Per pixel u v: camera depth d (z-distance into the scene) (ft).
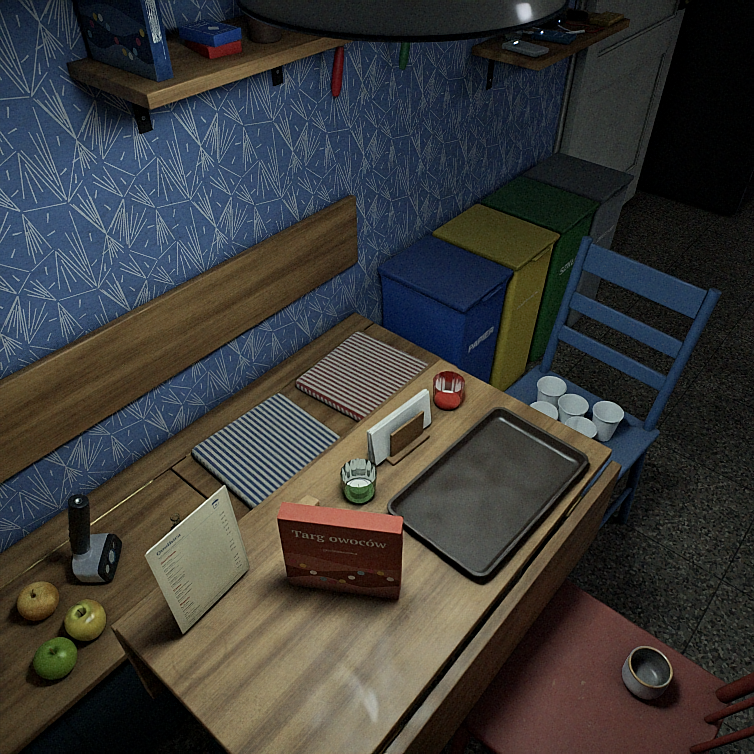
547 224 7.540
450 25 1.709
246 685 3.316
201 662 3.402
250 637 3.500
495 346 7.766
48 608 4.499
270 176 5.412
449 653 3.436
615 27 7.266
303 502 3.944
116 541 4.950
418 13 1.692
